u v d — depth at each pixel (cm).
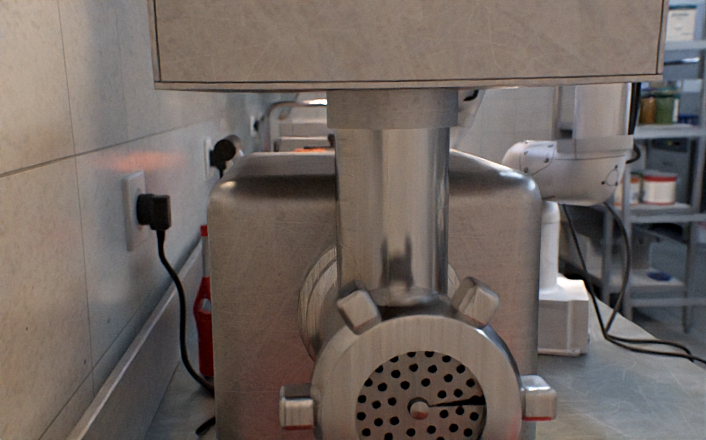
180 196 119.7
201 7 31.9
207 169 151.0
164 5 31.7
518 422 33.1
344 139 38.3
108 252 74.8
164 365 87.3
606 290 373.2
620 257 407.6
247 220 46.8
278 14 32.1
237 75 32.5
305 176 48.4
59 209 60.4
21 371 52.1
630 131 87.8
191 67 32.3
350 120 37.2
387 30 32.5
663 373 92.1
